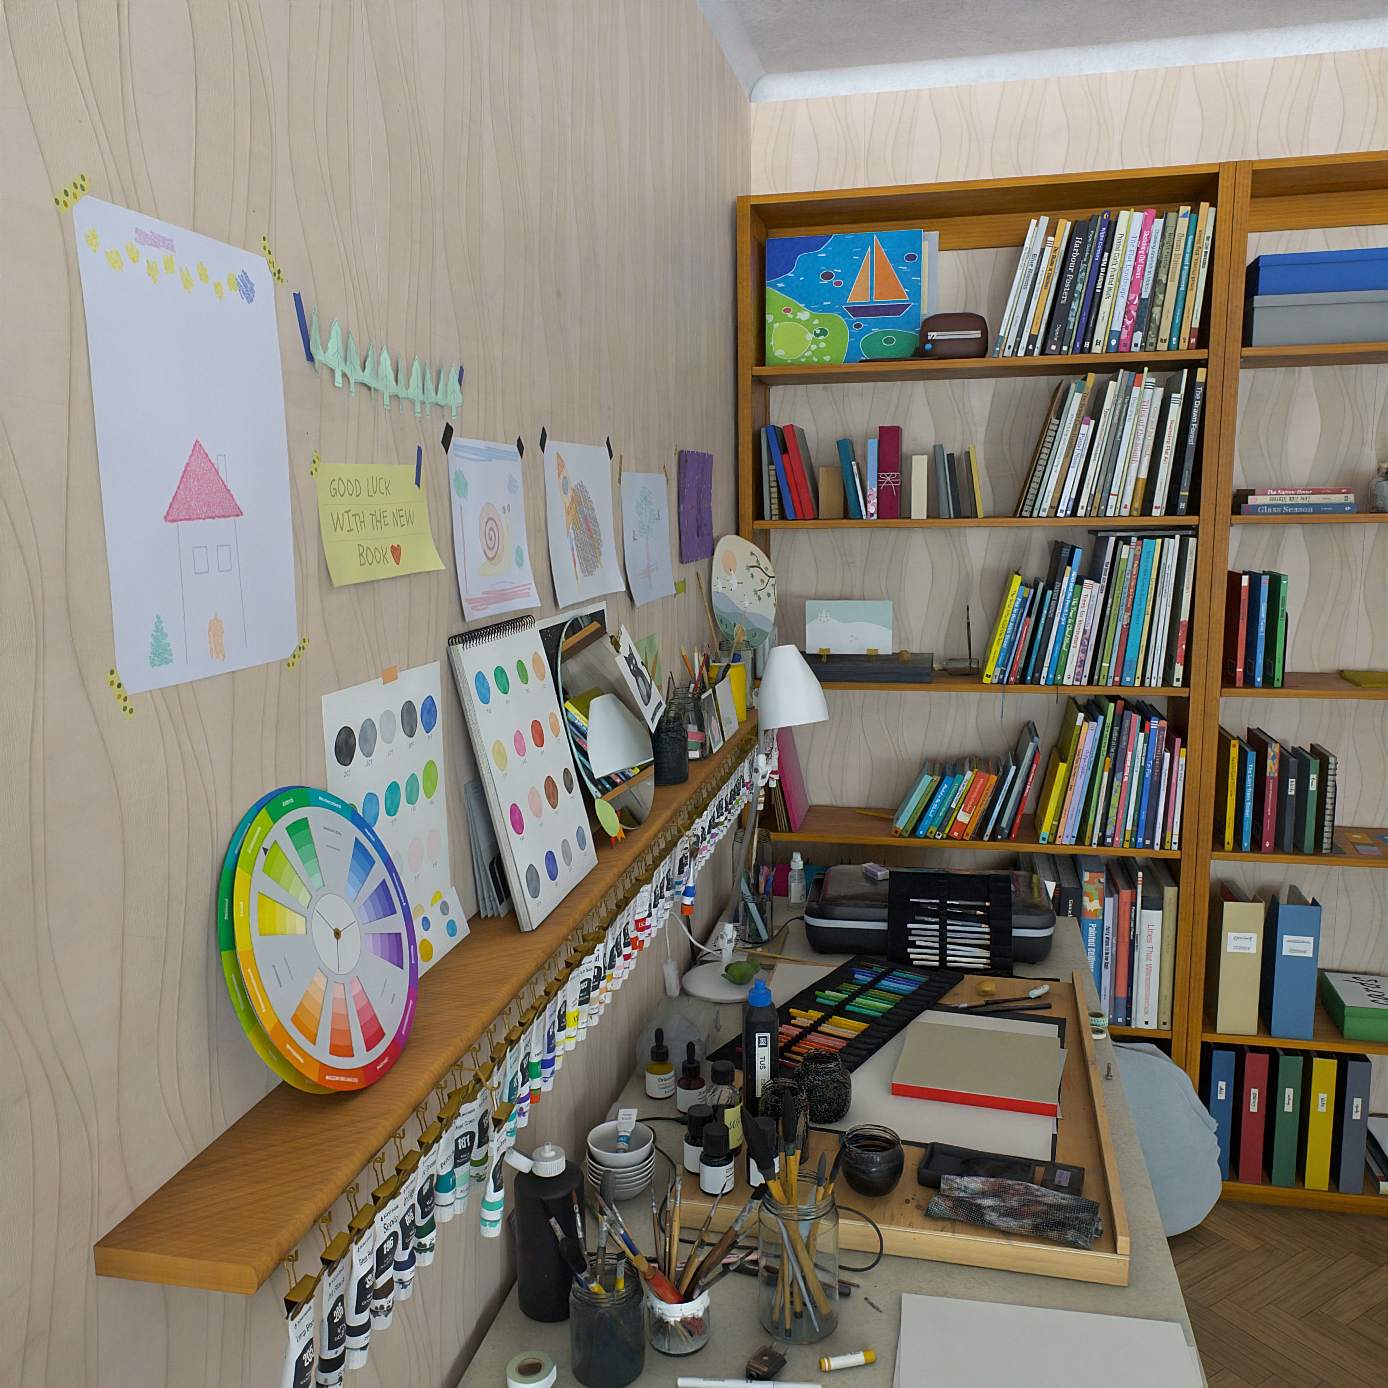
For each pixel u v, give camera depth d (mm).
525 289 1427
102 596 732
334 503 999
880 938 2344
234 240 857
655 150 2012
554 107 1516
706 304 2437
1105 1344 1283
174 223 792
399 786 1124
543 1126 1553
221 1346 870
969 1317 1327
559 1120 1617
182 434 802
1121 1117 1752
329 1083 880
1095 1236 1407
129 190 750
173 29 789
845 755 3096
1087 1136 1624
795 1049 1869
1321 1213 2761
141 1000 775
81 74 708
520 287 1411
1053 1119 1666
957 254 2844
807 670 1987
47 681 689
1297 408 2747
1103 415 2573
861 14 2482
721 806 2080
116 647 744
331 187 987
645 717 1782
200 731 829
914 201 2643
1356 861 2609
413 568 1136
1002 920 2286
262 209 891
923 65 2769
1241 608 2594
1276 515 2529
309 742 969
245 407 870
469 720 1229
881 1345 1291
